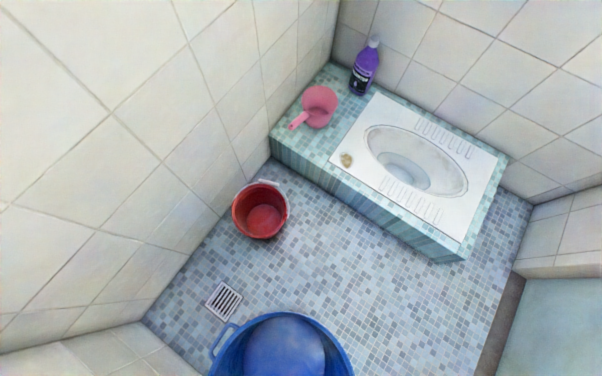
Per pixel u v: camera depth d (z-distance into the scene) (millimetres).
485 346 1071
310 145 1135
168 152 656
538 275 1091
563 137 955
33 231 464
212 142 804
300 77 1115
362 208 1181
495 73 918
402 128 1176
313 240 1195
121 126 501
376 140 1223
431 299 1125
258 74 818
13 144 368
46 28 331
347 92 1238
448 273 1164
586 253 901
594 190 1018
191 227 1002
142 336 971
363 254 1181
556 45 764
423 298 1126
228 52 645
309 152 1124
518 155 1118
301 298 1111
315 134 1155
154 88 518
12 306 511
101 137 478
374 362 1039
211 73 634
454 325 1094
